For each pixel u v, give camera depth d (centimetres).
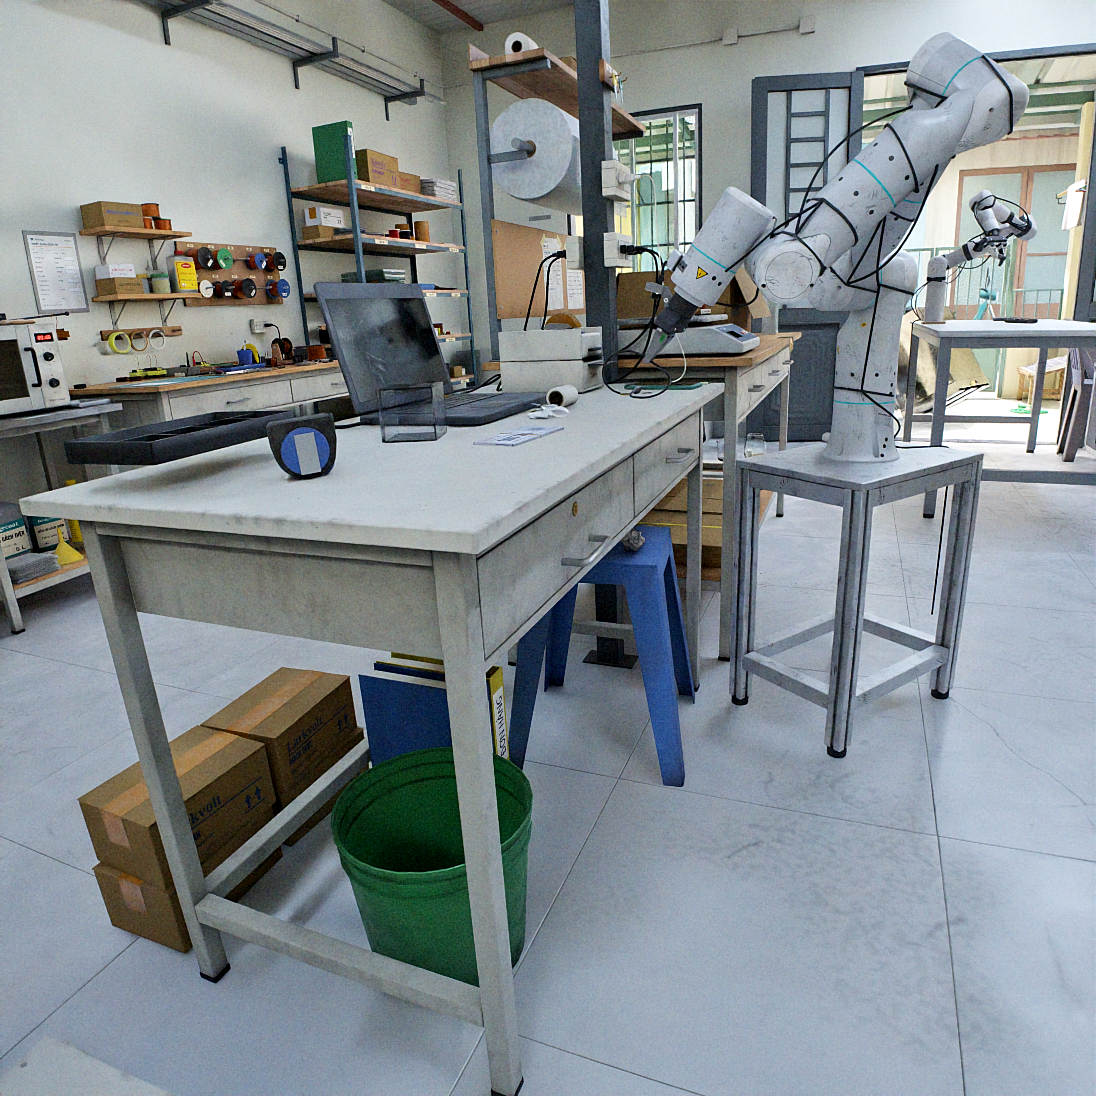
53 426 244.5
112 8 292.8
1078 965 99.1
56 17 271.5
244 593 81.0
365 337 128.0
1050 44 394.4
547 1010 99.1
